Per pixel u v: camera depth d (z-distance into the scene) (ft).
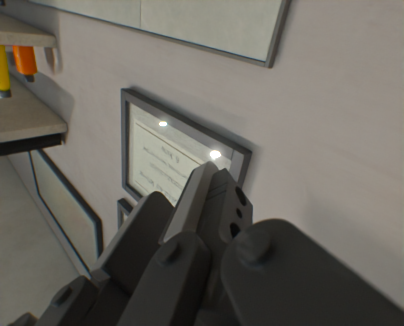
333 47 0.899
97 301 0.191
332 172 1.020
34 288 4.746
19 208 6.416
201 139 1.398
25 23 3.266
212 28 1.202
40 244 5.599
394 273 0.959
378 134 0.874
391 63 0.799
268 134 1.180
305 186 1.119
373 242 0.982
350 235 1.037
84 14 2.040
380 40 0.802
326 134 0.996
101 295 0.195
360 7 0.815
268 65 1.049
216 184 0.233
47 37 2.624
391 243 0.938
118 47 1.877
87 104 2.563
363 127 0.900
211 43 1.230
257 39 1.058
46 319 0.178
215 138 1.332
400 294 0.964
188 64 1.420
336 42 0.888
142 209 0.270
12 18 3.513
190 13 1.271
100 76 2.202
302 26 0.952
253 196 1.346
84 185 3.350
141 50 1.690
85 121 2.723
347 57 0.877
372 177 0.923
